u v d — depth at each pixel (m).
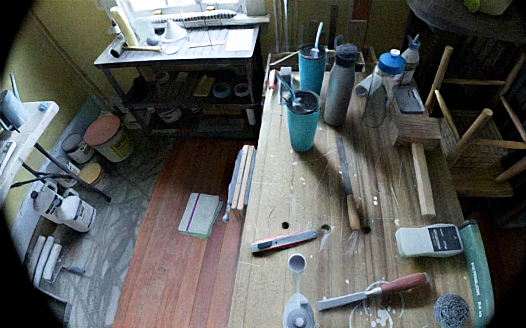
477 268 0.464
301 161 0.713
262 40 1.470
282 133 0.782
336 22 1.230
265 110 0.850
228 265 1.286
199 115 1.835
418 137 0.663
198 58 1.190
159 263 1.307
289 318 0.302
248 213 0.628
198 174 1.648
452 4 0.773
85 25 1.448
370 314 0.471
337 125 0.782
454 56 1.286
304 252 0.561
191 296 1.198
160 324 1.118
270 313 0.489
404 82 0.878
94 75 1.802
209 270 1.275
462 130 1.080
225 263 1.293
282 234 0.590
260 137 0.778
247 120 1.769
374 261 0.536
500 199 1.233
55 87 1.645
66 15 1.385
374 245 0.557
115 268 1.291
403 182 0.649
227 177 1.618
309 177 0.679
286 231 0.594
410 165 0.679
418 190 0.605
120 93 1.455
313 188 0.658
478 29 0.797
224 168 1.663
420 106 0.807
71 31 1.485
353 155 0.713
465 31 0.815
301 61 0.749
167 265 1.299
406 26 1.202
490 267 1.144
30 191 1.440
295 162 0.712
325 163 0.703
